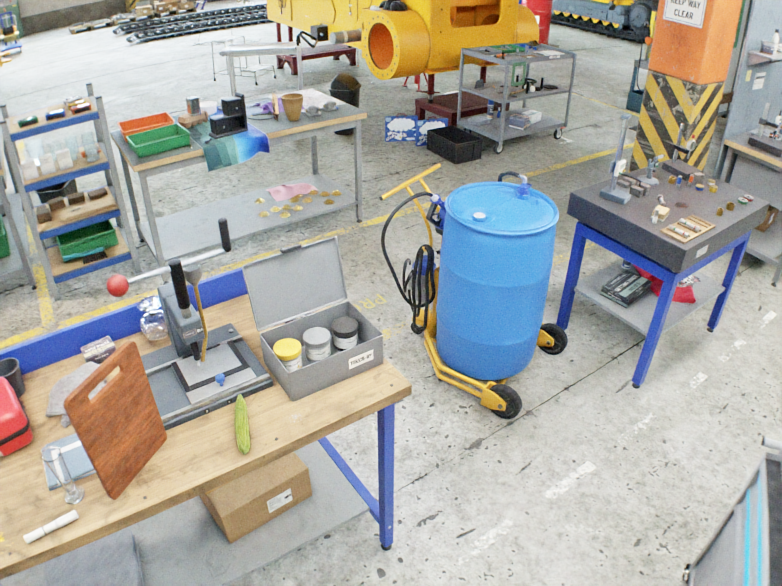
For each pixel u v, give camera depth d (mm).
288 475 1978
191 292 1826
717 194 2800
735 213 2618
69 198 3488
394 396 1584
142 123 3615
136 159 3151
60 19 15261
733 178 3719
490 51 5310
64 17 15307
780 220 4130
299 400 1547
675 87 3362
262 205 4129
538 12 9378
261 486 1933
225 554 1878
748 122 3744
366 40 5621
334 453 2278
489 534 2166
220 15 13766
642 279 2996
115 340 1735
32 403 1490
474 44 5715
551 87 5625
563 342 2970
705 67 3170
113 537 1813
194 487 1299
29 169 3039
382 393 1575
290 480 1974
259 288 1592
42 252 3230
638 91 7082
